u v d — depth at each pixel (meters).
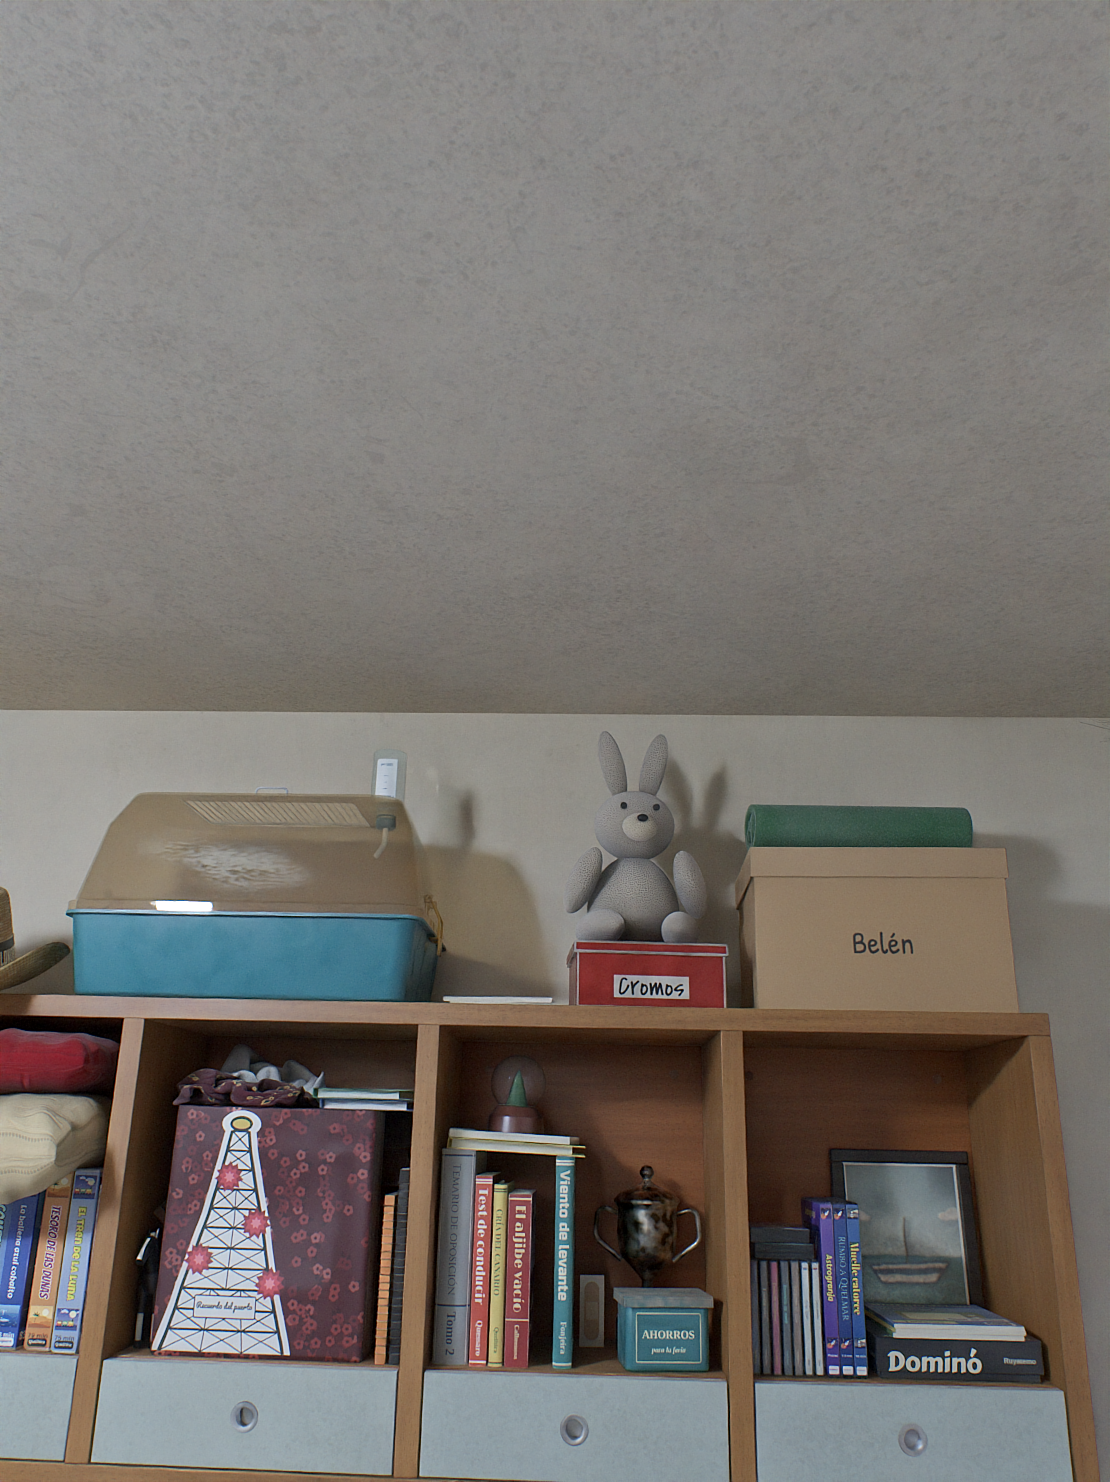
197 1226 1.391
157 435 1.122
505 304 0.934
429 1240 1.347
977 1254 1.529
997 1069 1.497
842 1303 1.335
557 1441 1.270
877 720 1.814
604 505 1.229
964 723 1.807
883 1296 1.519
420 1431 1.285
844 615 1.472
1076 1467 1.239
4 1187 1.292
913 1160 1.579
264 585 1.428
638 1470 1.257
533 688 1.737
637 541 1.301
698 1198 1.589
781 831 1.595
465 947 1.723
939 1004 1.429
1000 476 1.157
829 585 1.393
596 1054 1.658
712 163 0.793
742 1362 1.287
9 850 1.801
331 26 0.700
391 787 1.626
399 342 0.982
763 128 0.764
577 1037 1.559
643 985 1.456
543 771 1.809
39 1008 1.449
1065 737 1.792
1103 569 1.337
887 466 1.145
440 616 1.503
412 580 1.406
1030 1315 1.372
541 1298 1.555
